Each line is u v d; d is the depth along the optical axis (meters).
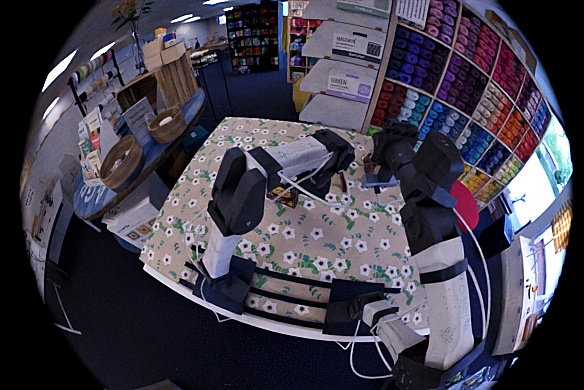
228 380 0.648
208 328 0.897
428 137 0.173
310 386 0.665
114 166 0.654
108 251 1.071
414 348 0.151
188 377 0.579
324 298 0.506
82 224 1.152
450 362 0.064
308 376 0.723
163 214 0.658
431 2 0.259
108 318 0.626
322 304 0.478
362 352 0.820
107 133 0.611
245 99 2.686
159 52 0.659
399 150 0.256
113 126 0.849
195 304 0.993
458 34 0.316
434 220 0.174
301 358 0.818
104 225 1.236
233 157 0.253
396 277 0.535
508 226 0.812
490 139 0.668
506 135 0.535
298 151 0.301
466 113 0.653
